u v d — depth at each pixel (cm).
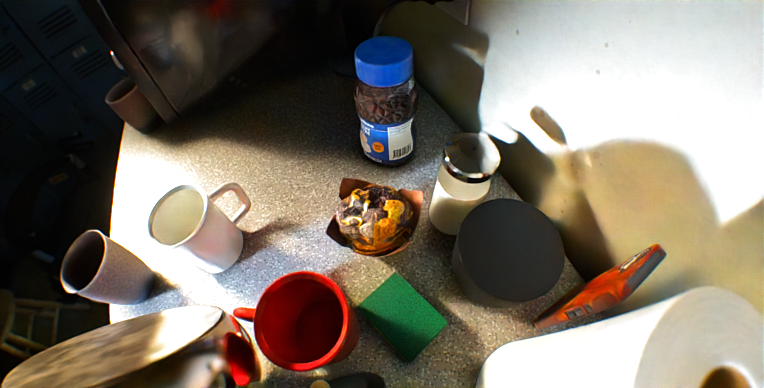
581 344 12.9
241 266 35.1
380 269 34.0
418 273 33.4
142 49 36.7
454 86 44.3
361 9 63.9
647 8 15.0
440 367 27.7
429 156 42.4
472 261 26.0
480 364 27.5
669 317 8.5
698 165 15.9
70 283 25.0
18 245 59.4
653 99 17.7
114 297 27.6
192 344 15.5
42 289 124.5
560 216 33.8
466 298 31.4
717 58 12.1
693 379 7.1
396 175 41.0
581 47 21.8
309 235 36.9
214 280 34.2
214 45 42.4
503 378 20.0
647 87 17.8
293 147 45.2
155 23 35.0
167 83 43.0
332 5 46.4
